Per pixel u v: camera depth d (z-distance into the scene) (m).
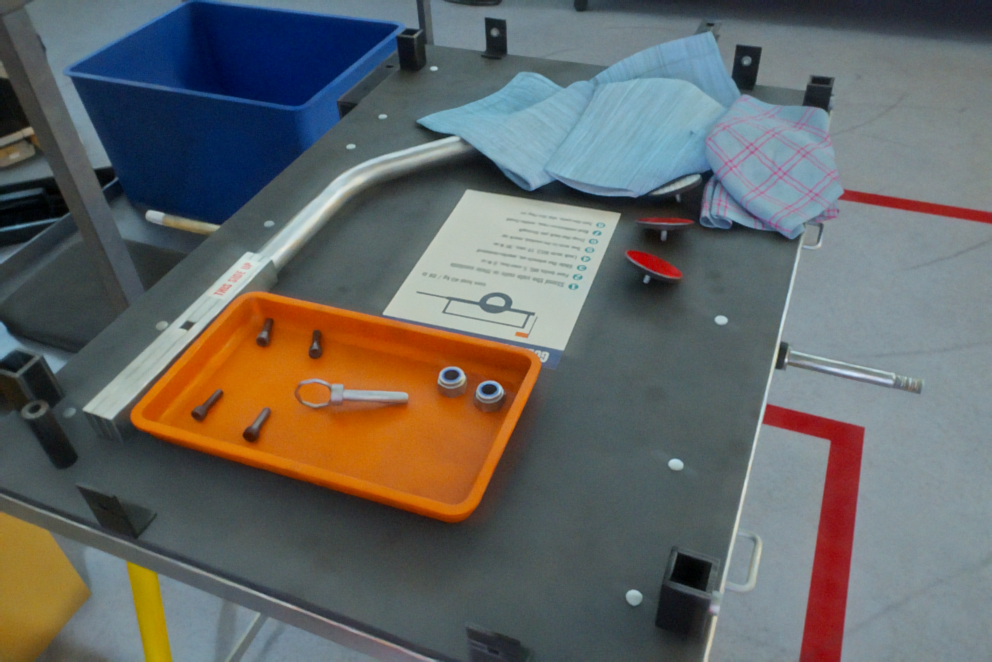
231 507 0.514
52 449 0.531
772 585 1.157
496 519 0.498
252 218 0.761
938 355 1.483
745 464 0.521
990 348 1.491
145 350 0.591
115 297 1.044
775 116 0.834
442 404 0.567
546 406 0.566
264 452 0.541
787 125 0.816
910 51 2.443
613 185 0.738
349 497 0.516
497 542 0.486
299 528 0.500
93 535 0.519
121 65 1.635
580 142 0.784
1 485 0.536
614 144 0.781
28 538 1.066
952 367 1.459
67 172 0.917
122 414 0.551
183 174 1.584
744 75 0.918
